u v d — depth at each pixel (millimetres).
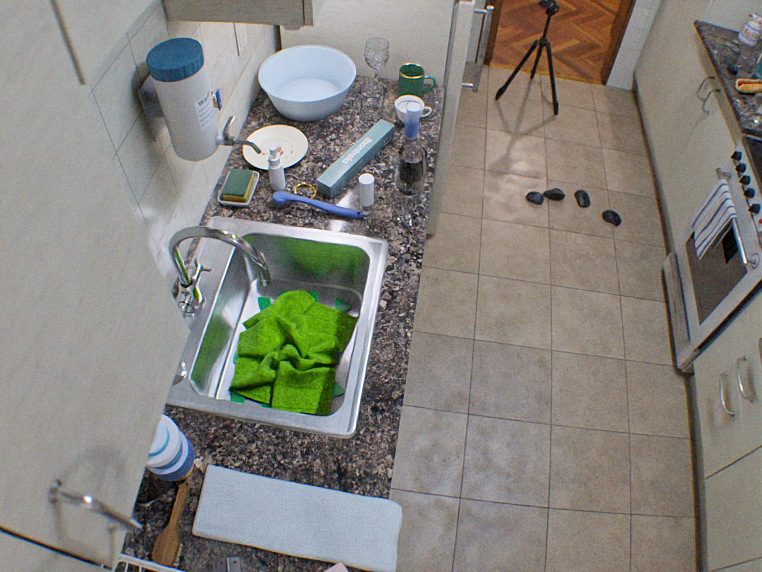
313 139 1683
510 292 2478
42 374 386
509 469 2040
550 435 2116
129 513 557
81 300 433
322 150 1657
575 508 1956
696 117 2328
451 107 1982
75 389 436
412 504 1962
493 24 3222
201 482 1115
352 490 1121
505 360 2293
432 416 2153
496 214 2726
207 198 1528
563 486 2004
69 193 393
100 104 920
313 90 1810
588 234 2678
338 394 1420
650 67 2944
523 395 2209
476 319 2397
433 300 2444
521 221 2707
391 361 1286
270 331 1468
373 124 1727
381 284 1398
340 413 1211
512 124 3104
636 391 2223
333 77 1815
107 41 401
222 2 1047
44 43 325
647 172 2945
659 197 2843
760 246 1698
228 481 1111
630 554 1853
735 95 1950
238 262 1491
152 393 596
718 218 1915
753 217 1760
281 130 1677
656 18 2863
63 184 384
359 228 1497
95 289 453
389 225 1505
